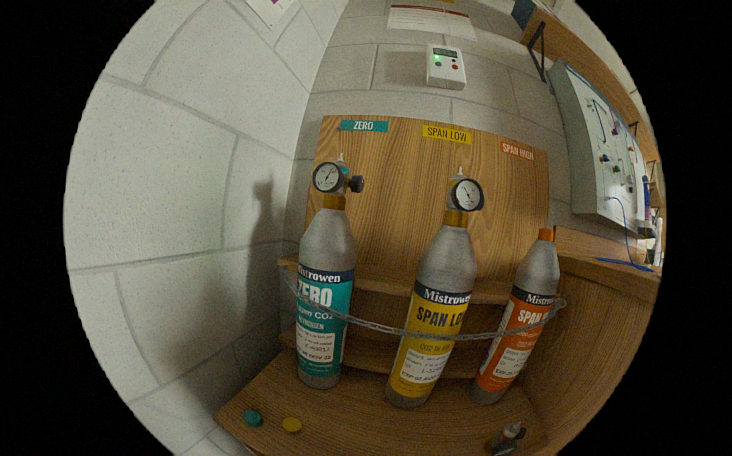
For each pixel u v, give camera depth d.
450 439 0.131
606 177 0.175
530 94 0.314
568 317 0.197
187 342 0.158
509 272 0.327
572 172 0.284
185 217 0.181
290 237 0.442
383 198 0.380
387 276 0.323
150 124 0.093
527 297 0.205
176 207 0.164
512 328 0.213
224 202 0.255
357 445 0.137
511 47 0.309
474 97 0.354
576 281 0.207
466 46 0.347
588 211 0.224
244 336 0.304
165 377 0.083
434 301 0.222
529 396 0.180
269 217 0.386
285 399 0.211
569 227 0.301
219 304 0.247
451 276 0.215
